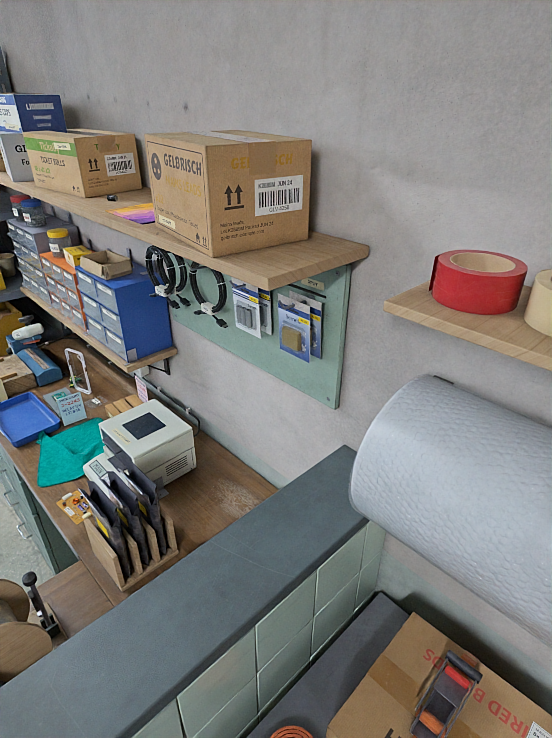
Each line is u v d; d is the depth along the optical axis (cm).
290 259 72.8
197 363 140.8
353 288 86.4
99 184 112.9
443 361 78.0
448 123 63.8
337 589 97.1
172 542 110.5
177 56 98.4
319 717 89.1
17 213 170.7
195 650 65.7
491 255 59.7
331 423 105.1
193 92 98.8
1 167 144.2
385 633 102.9
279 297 91.3
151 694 60.9
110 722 58.2
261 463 134.5
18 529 202.8
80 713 59.0
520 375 69.2
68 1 120.8
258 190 72.4
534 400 69.1
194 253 76.6
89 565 110.2
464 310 55.9
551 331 50.4
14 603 85.6
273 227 77.0
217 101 94.5
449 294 56.4
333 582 93.9
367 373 91.5
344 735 74.0
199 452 144.5
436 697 78.4
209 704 75.8
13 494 196.3
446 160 65.8
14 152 126.2
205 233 72.5
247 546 80.6
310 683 94.1
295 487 92.6
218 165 67.0
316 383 100.8
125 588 104.4
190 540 116.4
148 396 170.5
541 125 56.2
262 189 72.8
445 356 77.4
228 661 74.7
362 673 95.8
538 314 51.4
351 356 93.0
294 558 78.6
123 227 91.4
